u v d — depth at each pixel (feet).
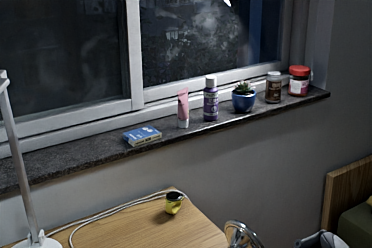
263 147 4.914
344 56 5.238
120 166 3.928
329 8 4.934
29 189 3.175
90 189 3.825
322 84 5.238
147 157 4.064
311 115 5.219
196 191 4.539
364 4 5.159
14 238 3.563
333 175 5.570
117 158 3.767
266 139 4.902
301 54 5.346
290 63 5.469
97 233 3.606
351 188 5.853
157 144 3.960
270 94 4.762
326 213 5.762
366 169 5.922
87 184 3.794
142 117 4.339
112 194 3.969
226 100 4.891
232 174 4.764
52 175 3.477
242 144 4.713
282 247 5.687
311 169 5.537
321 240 2.349
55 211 3.698
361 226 5.344
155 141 3.967
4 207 3.439
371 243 5.196
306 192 5.623
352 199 5.949
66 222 3.789
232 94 4.546
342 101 5.479
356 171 5.797
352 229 5.409
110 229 3.653
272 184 5.194
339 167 5.874
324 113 5.348
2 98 2.759
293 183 5.415
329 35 5.007
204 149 4.429
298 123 5.129
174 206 3.923
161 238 3.543
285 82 5.335
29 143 3.777
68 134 3.954
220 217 4.859
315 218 5.914
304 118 5.163
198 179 4.505
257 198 5.117
